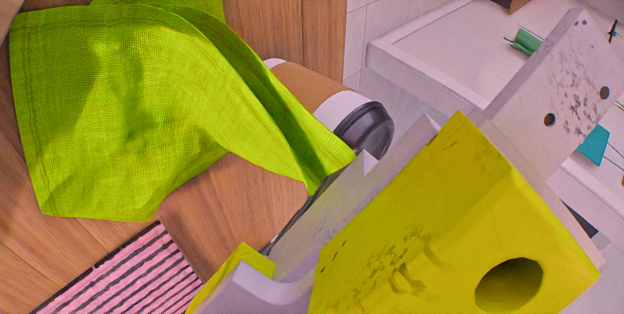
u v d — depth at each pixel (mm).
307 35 278
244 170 329
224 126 197
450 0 2395
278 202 410
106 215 225
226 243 383
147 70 191
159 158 234
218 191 320
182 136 242
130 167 221
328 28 290
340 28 300
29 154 166
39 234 200
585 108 57
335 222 68
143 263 294
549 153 62
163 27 170
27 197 180
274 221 431
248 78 188
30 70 143
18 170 167
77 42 153
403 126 3181
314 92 222
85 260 246
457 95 1700
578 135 59
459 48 1989
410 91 1944
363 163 82
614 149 1377
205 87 190
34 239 199
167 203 280
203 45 168
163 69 195
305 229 88
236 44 181
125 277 286
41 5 130
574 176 1346
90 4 146
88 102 177
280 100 171
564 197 1439
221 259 397
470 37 2081
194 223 322
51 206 192
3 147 152
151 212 246
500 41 2068
